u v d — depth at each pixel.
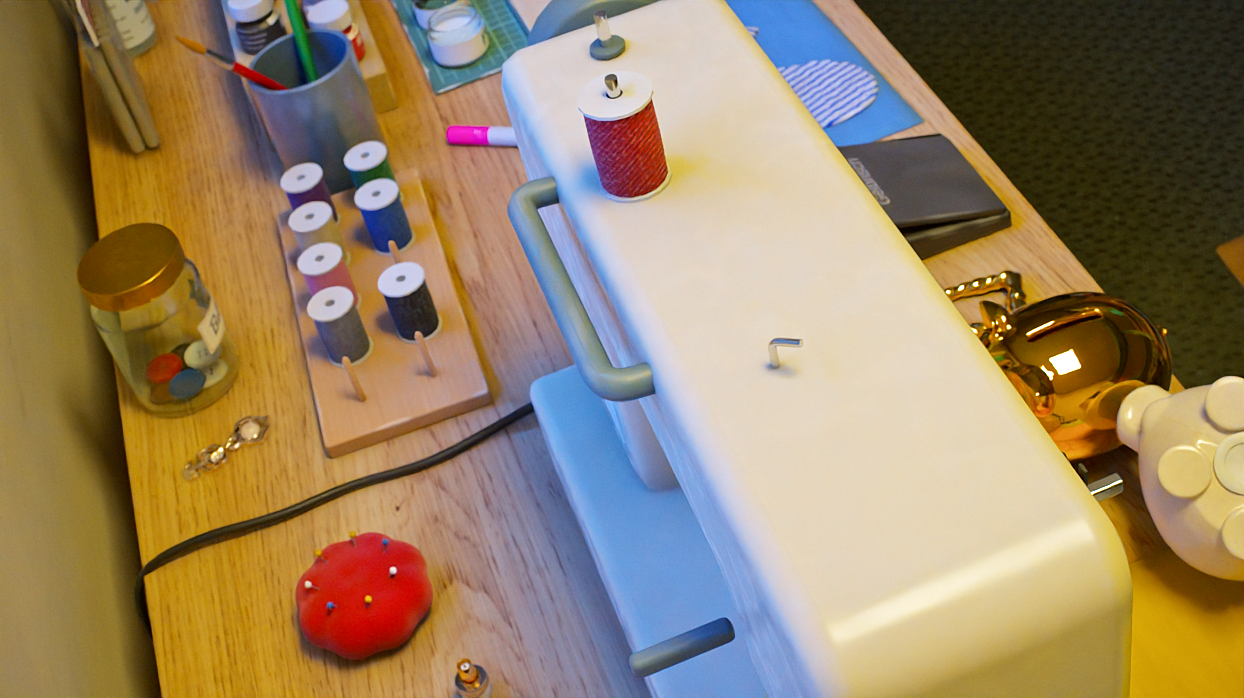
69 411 1.107
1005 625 0.477
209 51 1.053
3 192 1.140
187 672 0.868
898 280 0.572
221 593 0.904
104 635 0.982
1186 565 0.795
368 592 0.838
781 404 0.541
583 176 0.648
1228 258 1.952
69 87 1.561
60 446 1.048
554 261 0.626
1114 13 2.356
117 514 1.135
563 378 0.868
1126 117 2.184
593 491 0.808
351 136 1.119
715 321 0.575
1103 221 2.048
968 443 0.514
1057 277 0.957
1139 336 0.814
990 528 0.489
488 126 1.171
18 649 0.810
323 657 0.859
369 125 1.131
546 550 0.884
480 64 1.225
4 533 0.861
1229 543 0.721
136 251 0.968
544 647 0.838
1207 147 2.111
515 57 0.720
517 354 0.997
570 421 0.845
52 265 1.217
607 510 0.798
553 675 0.824
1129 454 0.854
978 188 1.001
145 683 1.034
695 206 0.621
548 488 0.915
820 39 1.169
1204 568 0.753
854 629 0.474
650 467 0.786
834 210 0.604
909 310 0.560
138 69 1.326
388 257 1.068
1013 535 0.485
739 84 0.671
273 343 1.047
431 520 0.914
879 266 0.579
